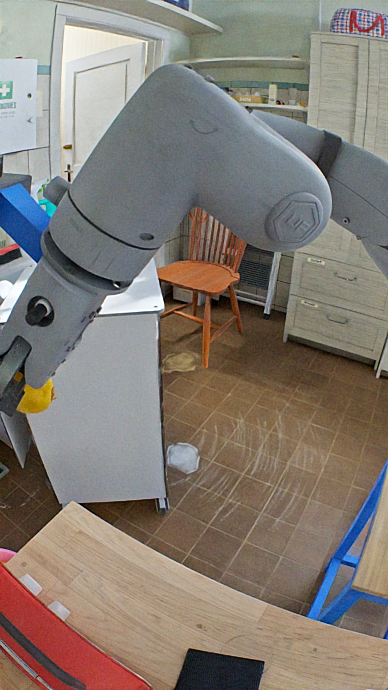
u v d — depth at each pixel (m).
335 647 0.327
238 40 2.066
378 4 1.486
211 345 2.484
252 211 0.221
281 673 0.302
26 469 1.508
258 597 1.085
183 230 3.046
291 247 0.252
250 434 1.803
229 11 1.956
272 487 1.525
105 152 0.190
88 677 0.213
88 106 2.480
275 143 0.199
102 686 0.207
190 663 0.311
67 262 0.231
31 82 1.253
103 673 0.219
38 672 0.206
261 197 0.214
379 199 0.304
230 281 2.224
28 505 1.344
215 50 2.178
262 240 0.243
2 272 1.278
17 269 1.339
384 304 2.081
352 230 0.344
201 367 2.269
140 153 0.183
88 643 0.246
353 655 0.313
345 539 1.022
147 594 0.397
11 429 1.135
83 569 0.418
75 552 0.439
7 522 1.251
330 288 2.213
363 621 0.964
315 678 0.292
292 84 2.087
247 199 0.213
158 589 0.405
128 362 1.023
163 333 2.591
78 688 0.195
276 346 2.508
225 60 1.963
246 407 1.974
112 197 0.197
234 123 0.178
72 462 1.179
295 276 2.284
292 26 1.849
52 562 0.419
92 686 0.206
